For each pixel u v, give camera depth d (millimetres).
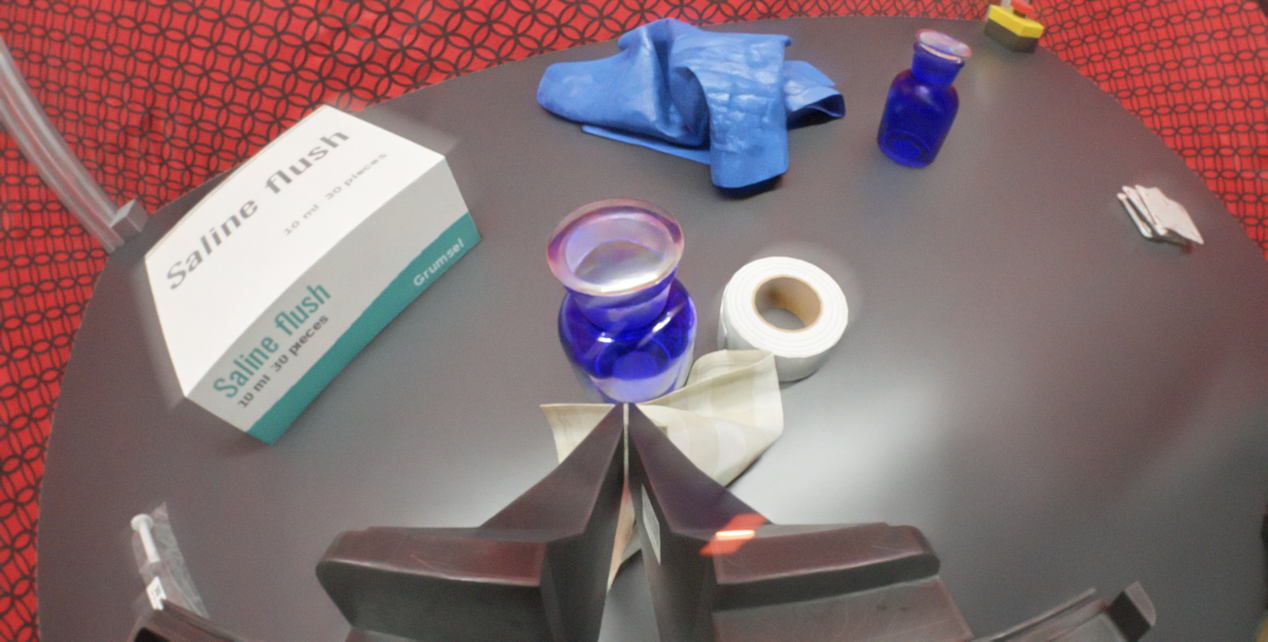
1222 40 233
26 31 131
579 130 383
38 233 237
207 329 189
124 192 356
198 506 200
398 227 249
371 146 268
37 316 230
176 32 270
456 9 405
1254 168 260
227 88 351
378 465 223
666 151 356
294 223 230
